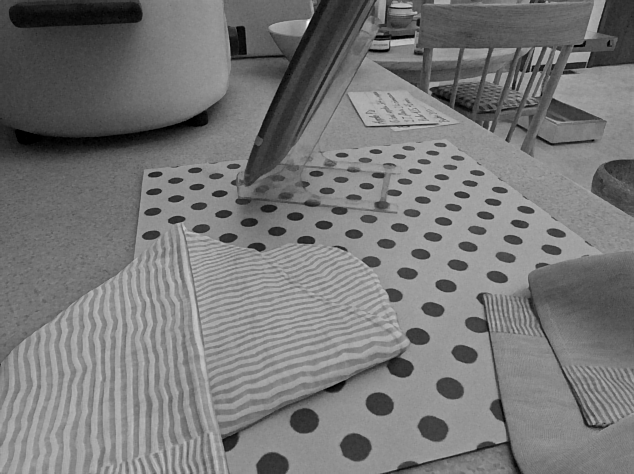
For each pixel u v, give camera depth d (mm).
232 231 308
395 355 207
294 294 238
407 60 1476
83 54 379
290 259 272
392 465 171
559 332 221
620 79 4215
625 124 3196
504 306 241
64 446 173
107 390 193
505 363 209
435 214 326
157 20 392
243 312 226
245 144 443
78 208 338
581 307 222
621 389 193
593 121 2848
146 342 209
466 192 354
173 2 396
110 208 338
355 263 269
